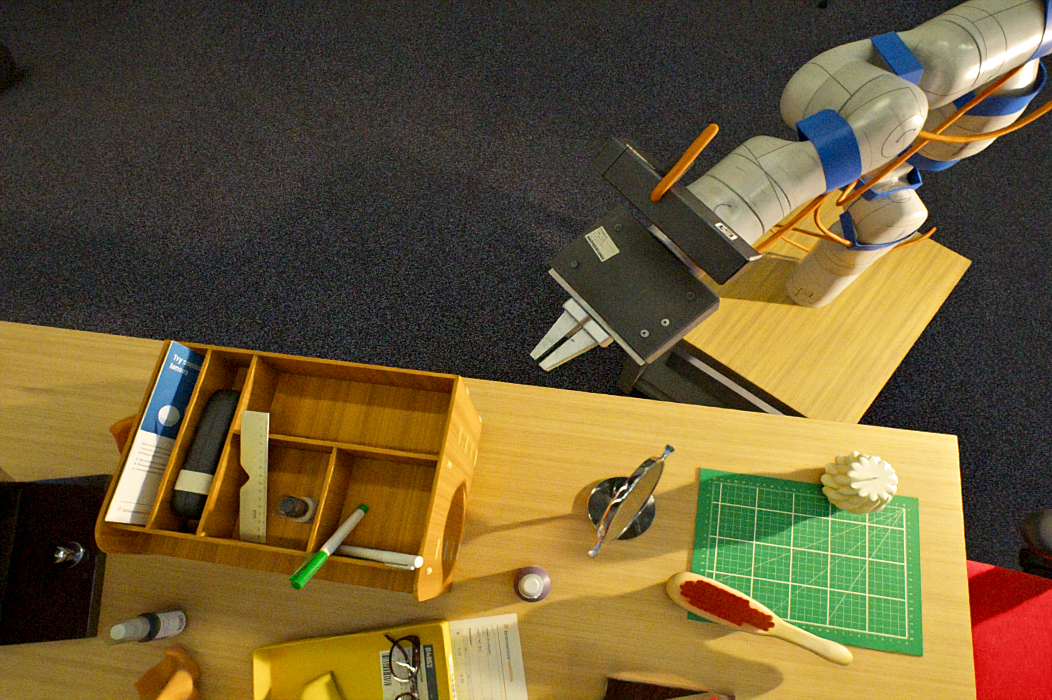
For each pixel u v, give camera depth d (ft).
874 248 3.145
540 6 7.316
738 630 2.766
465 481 2.834
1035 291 5.857
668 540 2.911
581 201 6.355
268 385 2.503
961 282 5.913
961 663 2.691
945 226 6.130
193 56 7.211
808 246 4.087
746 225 1.603
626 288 1.667
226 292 6.116
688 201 1.323
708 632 2.767
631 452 3.062
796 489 2.967
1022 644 3.265
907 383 5.583
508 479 3.034
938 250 4.048
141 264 6.257
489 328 5.896
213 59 7.185
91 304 6.116
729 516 2.933
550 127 6.693
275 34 7.291
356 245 6.255
